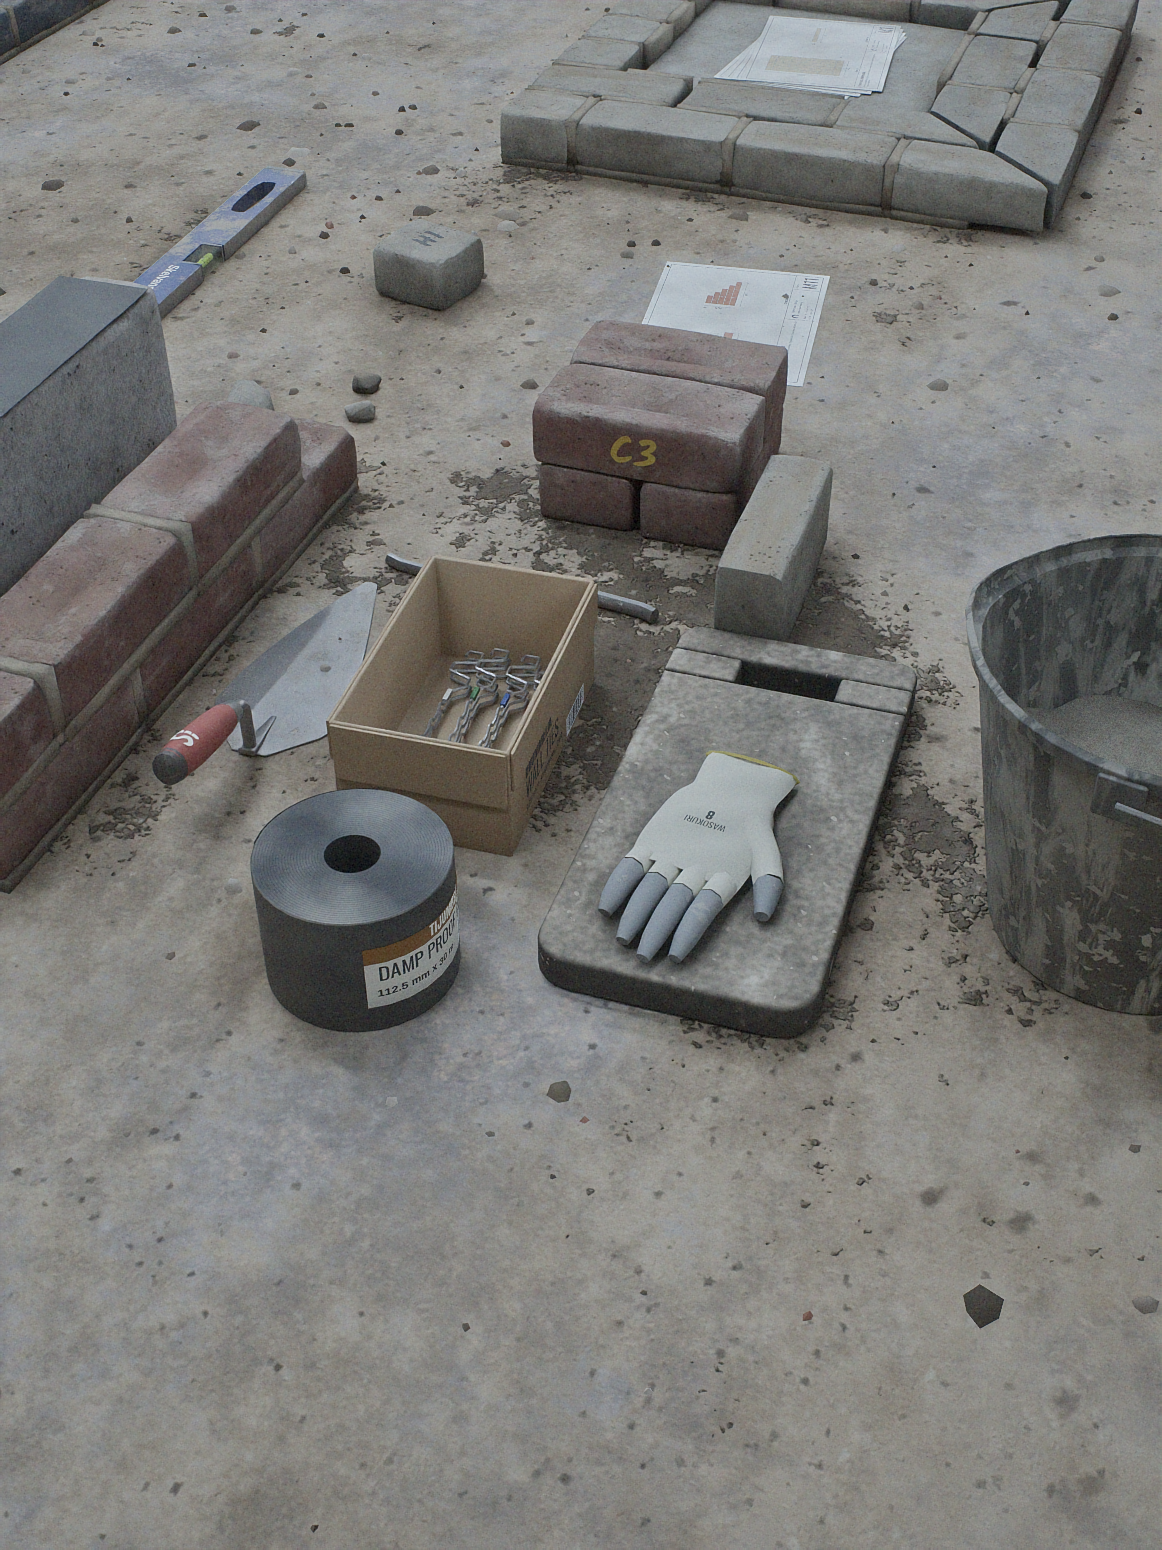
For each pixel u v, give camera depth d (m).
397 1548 1.098
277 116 2.810
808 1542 1.101
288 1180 1.303
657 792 1.565
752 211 2.544
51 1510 1.115
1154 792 1.231
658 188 2.603
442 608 1.733
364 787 1.552
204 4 3.208
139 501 1.697
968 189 2.462
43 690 1.506
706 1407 1.169
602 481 1.901
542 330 2.276
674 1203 1.289
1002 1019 1.418
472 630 1.739
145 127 2.779
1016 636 1.447
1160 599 1.473
